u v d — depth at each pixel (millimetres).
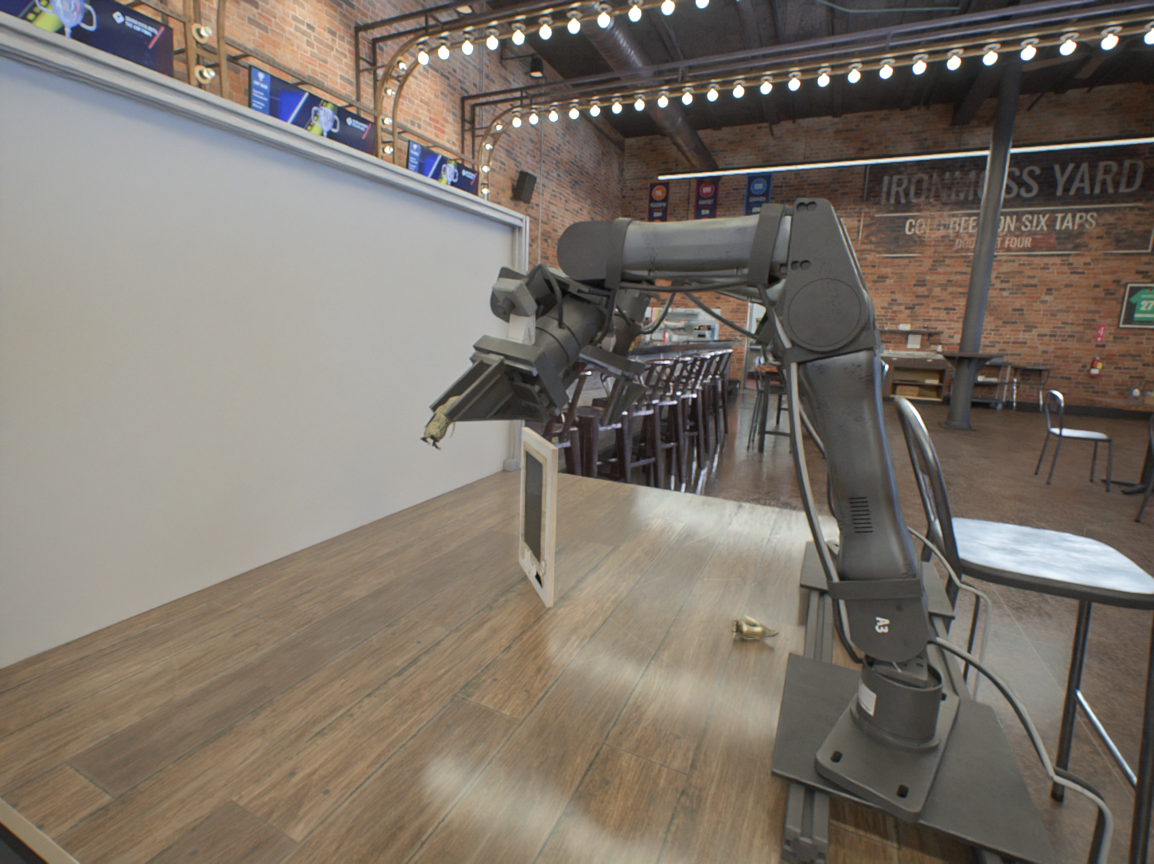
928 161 10551
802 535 1080
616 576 871
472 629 704
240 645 652
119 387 664
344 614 729
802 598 821
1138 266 9531
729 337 12522
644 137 12696
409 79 6501
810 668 587
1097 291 9797
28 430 593
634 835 426
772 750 519
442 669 621
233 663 618
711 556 962
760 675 632
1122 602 1079
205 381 755
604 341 819
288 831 419
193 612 720
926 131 10501
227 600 753
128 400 674
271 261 823
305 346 891
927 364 10502
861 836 433
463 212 1217
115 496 673
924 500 1519
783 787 477
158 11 3869
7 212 560
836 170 11203
